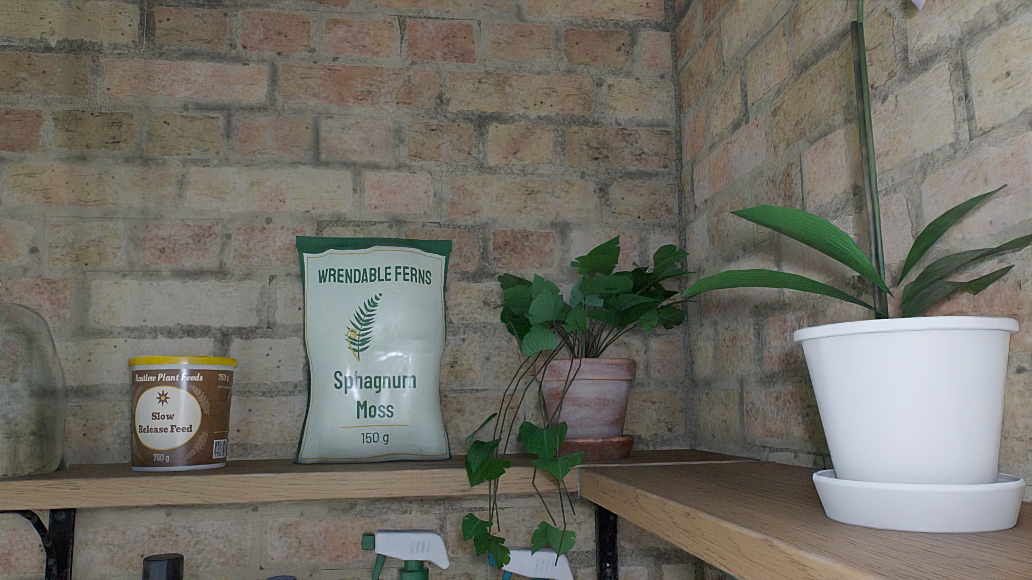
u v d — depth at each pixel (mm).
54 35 1002
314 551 950
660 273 818
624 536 1000
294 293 991
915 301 442
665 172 1086
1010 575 275
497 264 1033
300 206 1008
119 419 942
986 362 373
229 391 851
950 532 362
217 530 937
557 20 1099
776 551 351
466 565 974
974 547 327
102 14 1014
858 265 422
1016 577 272
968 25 527
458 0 1080
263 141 1014
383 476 768
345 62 1045
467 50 1073
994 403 377
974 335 370
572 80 1086
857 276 657
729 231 914
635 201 1071
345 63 1045
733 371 903
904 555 313
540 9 1095
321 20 1052
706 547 433
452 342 1007
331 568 953
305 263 905
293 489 755
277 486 753
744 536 384
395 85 1048
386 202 1026
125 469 829
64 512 910
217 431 827
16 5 1001
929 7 564
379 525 964
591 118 1083
